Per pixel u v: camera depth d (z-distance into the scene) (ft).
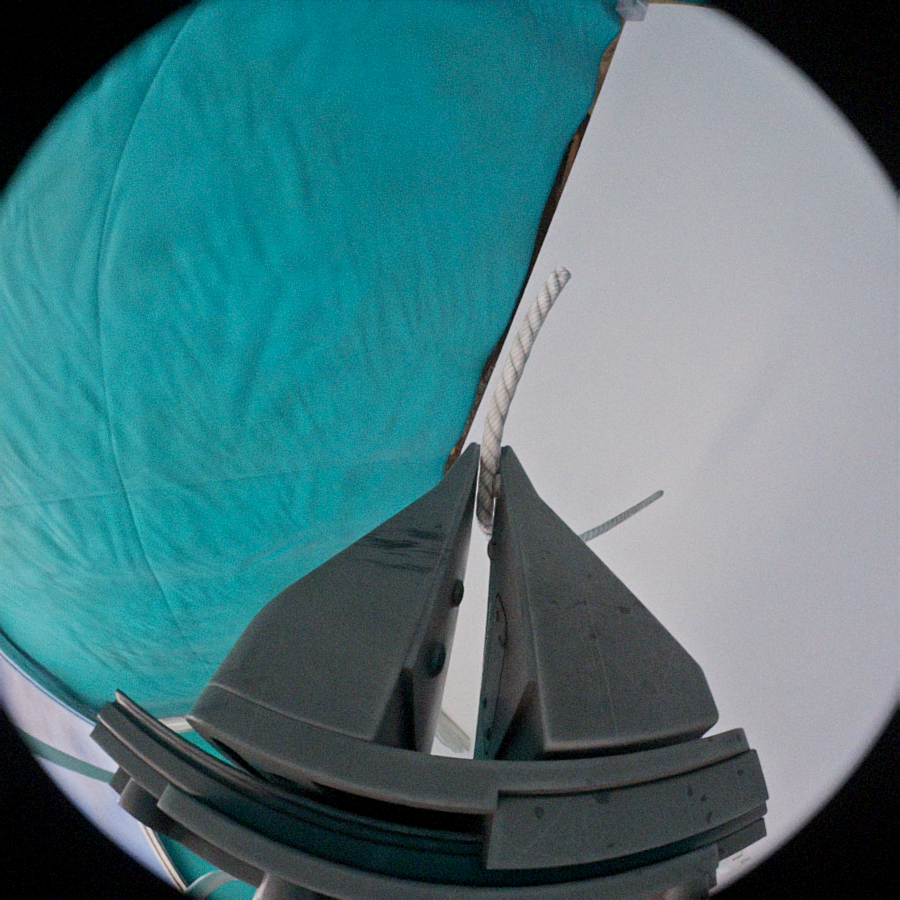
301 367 0.961
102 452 0.659
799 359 0.534
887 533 0.325
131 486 0.784
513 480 0.245
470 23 0.444
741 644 0.655
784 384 0.579
